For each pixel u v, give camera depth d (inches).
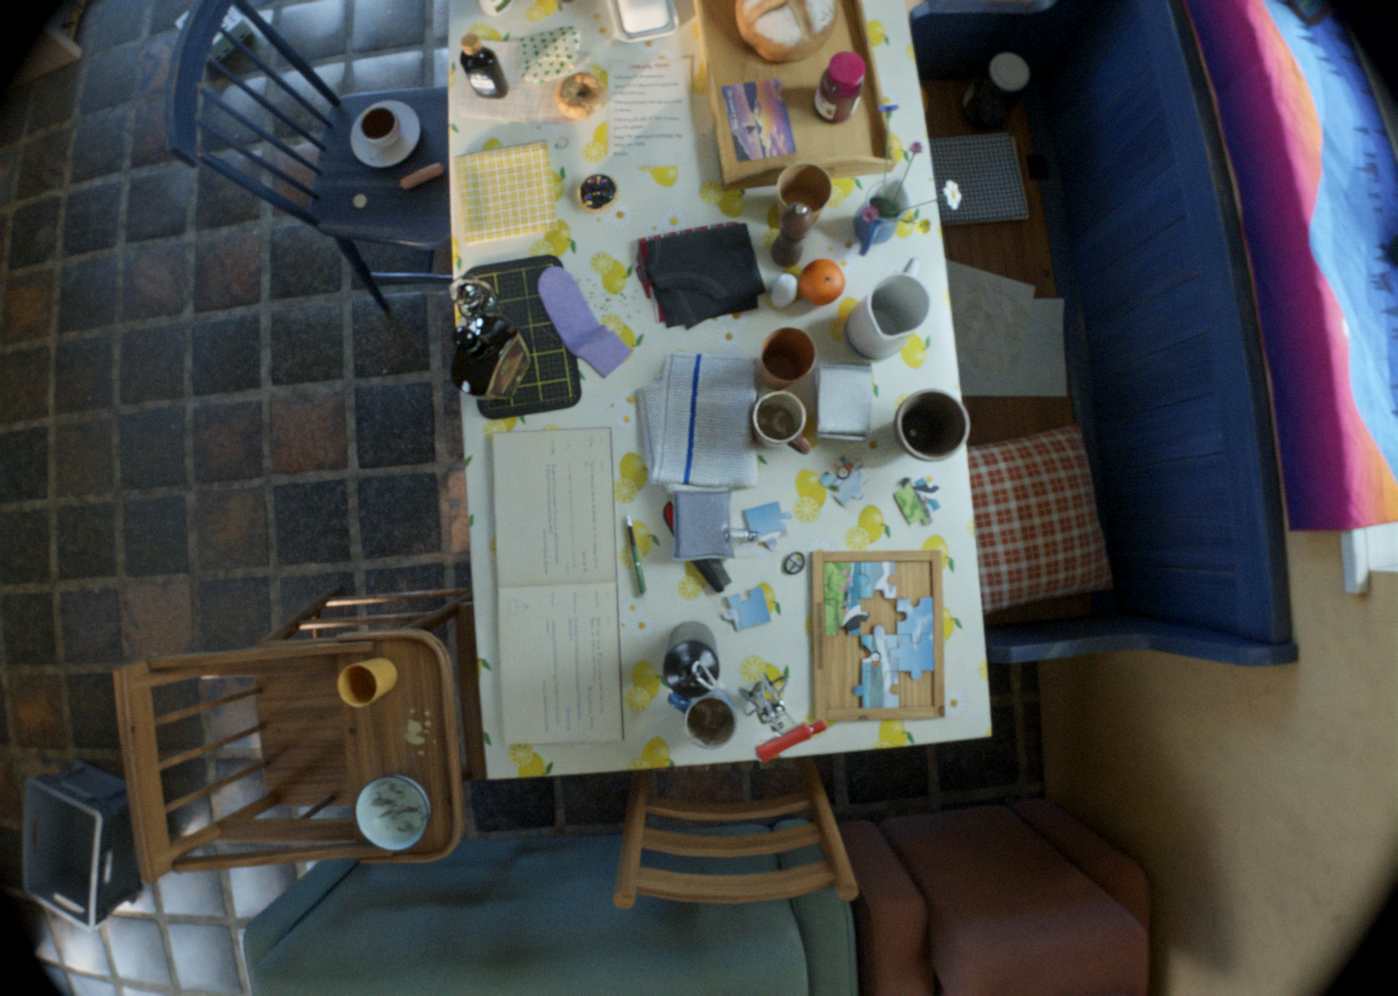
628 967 45.44
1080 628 52.44
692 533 44.02
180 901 73.15
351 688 43.37
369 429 76.00
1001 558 53.02
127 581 75.22
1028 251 58.89
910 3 71.91
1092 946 43.36
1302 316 34.93
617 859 61.60
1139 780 55.98
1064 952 43.33
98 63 78.70
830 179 43.25
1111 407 55.91
